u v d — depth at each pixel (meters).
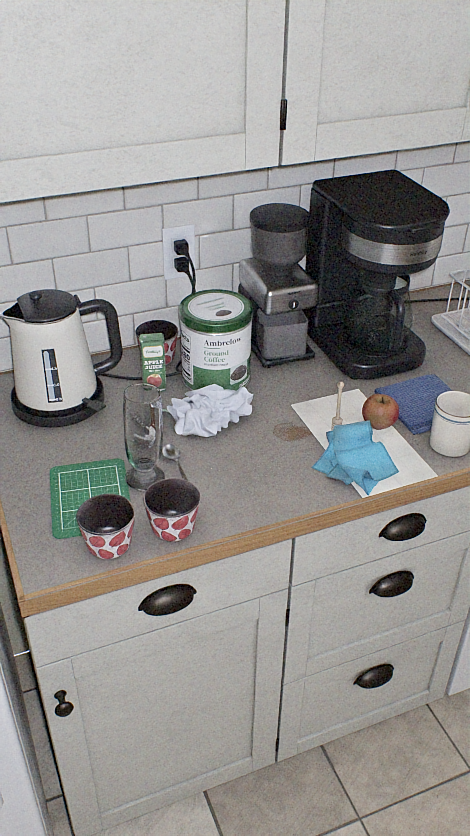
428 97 1.308
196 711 1.589
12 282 1.551
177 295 1.713
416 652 1.801
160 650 1.430
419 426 1.512
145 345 1.530
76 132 1.121
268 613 1.480
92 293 1.632
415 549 1.548
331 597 1.544
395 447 1.470
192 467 1.418
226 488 1.375
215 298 1.577
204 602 1.388
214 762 1.732
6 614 2.070
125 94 1.117
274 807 1.849
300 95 1.211
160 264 1.654
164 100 1.143
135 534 1.284
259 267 1.647
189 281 1.705
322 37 1.172
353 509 1.352
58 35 1.041
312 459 1.441
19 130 1.090
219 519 1.314
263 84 1.178
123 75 1.102
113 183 1.176
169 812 1.836
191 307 1.547
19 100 1.068
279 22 1.135
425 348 1.675
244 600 1.429
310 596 1.501
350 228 1.493
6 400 1.572
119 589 1.239
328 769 1.924
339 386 1.442
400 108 1.299
